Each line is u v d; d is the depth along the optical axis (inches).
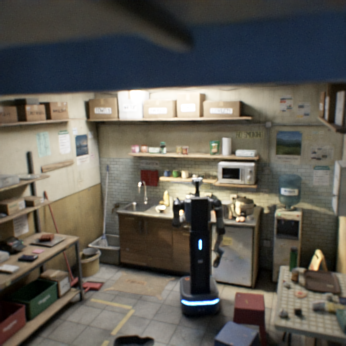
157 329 134.52
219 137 175.03
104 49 44.13
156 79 42.52
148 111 172.86
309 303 100.80
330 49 35.28
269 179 170.59
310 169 162.85
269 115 164.28
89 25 19.19
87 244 195.76
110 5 12.53
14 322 123.97
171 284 168.27
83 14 16.91
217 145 169.59
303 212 168.13
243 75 38.81
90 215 197.21
